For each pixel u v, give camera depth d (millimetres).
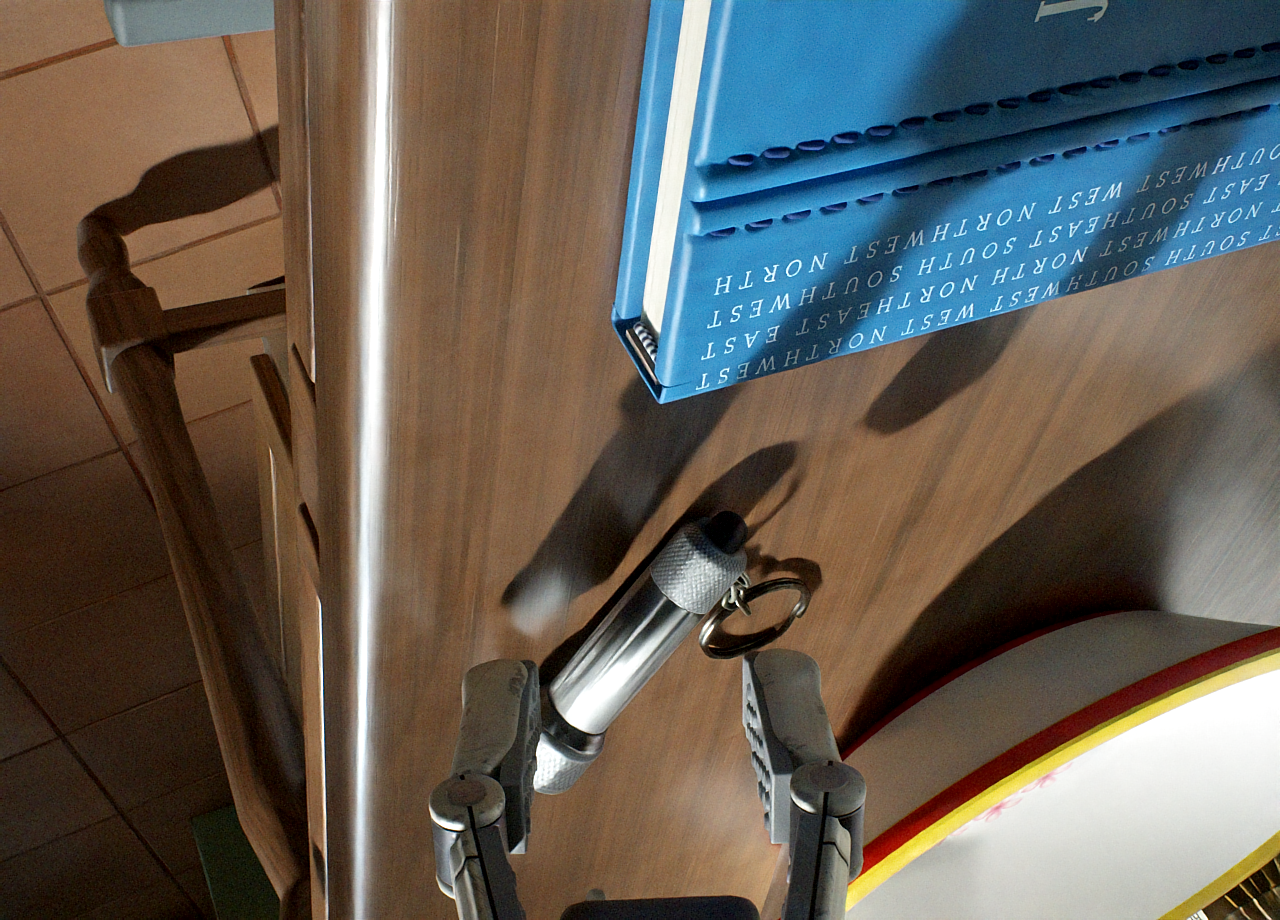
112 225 1173
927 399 283
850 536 309
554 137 197
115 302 1099
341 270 208
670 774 358
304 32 300
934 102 194
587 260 217
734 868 422
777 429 269
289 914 824
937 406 286
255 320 1128
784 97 182
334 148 195
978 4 184
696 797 375
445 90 185
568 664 291
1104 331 291
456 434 234
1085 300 280
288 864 843
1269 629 329
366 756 298
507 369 227
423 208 197
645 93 195
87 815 1782
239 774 876
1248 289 302
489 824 236
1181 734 452
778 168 190
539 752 290
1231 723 441
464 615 272
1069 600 381
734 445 267
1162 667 332
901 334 230
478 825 234
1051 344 287
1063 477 329
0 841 1747
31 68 1064
